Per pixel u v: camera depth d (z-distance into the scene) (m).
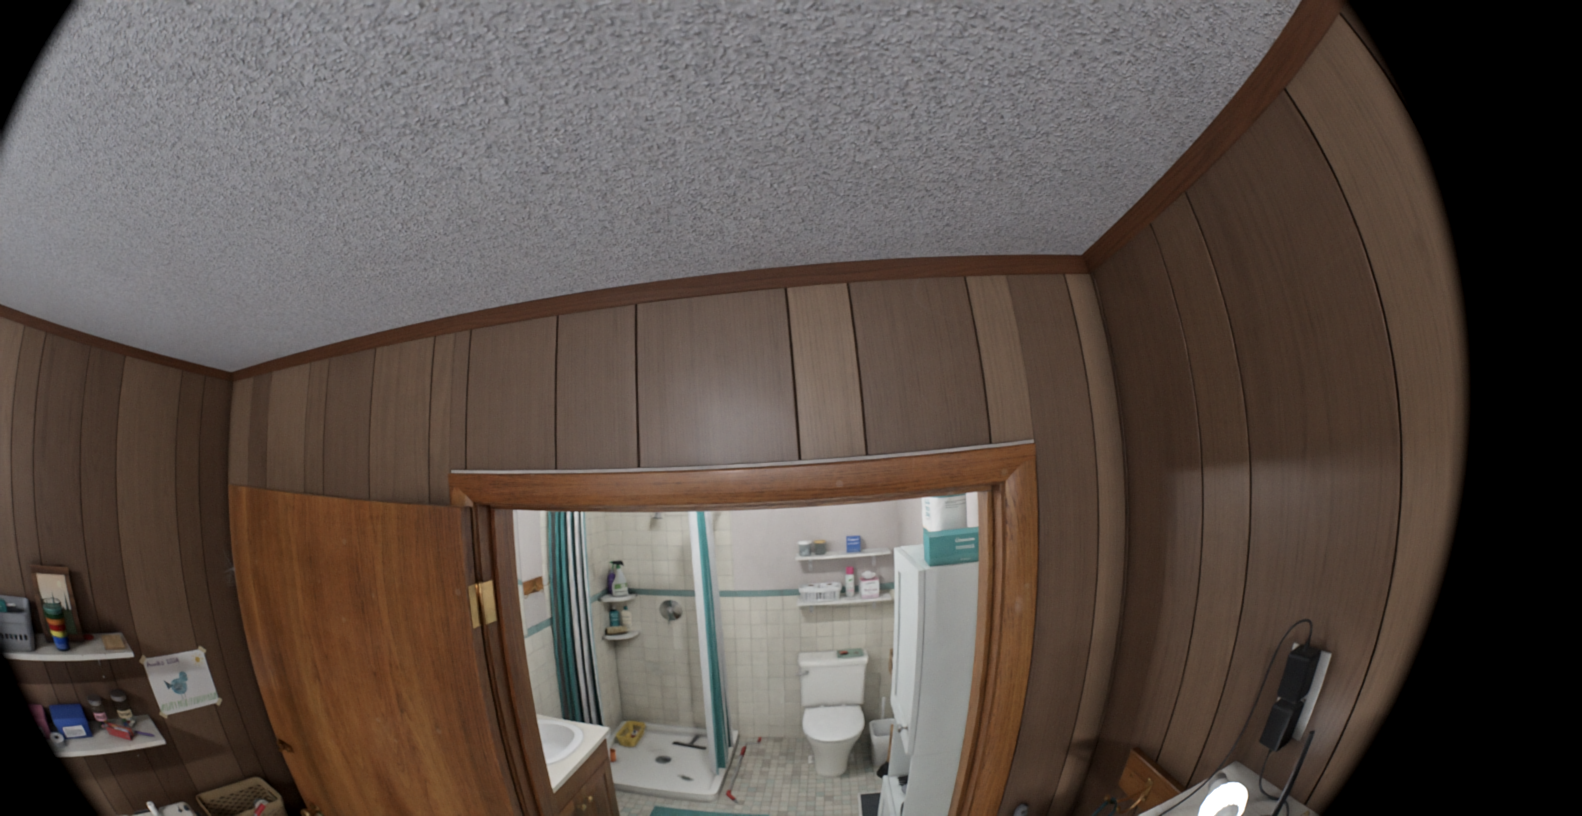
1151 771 0.312
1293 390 0.236
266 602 0.795
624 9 0.269
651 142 0.444
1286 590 0.205
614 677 3.096
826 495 0.713
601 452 0.803
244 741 0.737
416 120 0.349
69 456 0.413
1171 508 0.473
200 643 0.758
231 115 0.238
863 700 2.636
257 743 0.788
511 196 0.514
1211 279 0.365
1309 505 0.197
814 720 2.417
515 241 0.627
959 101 0.362
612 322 0.840
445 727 0.710
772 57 0.329
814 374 0.756
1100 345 0.660
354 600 0.775
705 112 0.401
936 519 1.307
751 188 0.540
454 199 0.499
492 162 0.442
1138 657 0.479
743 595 3.100
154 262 0.397
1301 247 0.193
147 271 0.409
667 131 0.428
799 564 3.073
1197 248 0.381
